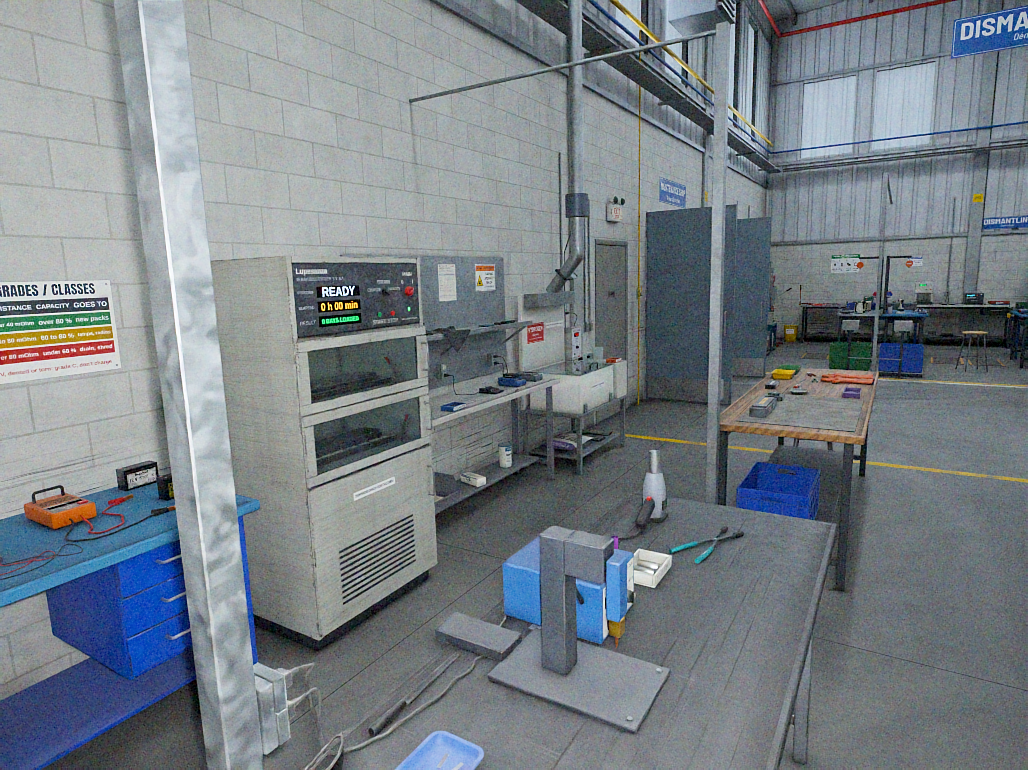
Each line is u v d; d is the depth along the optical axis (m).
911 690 2.645
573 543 1.306
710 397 3.563
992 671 2.752
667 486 5.250
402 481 3.415
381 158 4.185
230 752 0.937
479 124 5.108
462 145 4.932
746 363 10.406
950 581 3.542
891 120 14.096
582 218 5.666
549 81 6.041
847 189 14.662
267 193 3.456
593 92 6.883
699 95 10.284
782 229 15.547
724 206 3.395
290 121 3.555
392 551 3.379
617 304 7.847
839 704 2.573
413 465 3.486
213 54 3.142
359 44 3.959
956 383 9.361
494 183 5.346
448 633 1.519
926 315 11.071
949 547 3.966
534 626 1.581
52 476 2.651
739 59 12.535
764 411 3.711
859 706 2.558
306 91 3.636
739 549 1.993
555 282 5.851
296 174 3.612
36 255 2.553
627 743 1.185
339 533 3.043
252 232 3.392
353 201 3.997
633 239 8.170
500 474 5.061
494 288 5.409
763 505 3.723
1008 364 10.956
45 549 2.153
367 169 4.083
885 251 14.452
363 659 2.976
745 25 12.701
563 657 1.365
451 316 4.914
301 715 2.604
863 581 3.571
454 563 3.950
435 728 1.240
